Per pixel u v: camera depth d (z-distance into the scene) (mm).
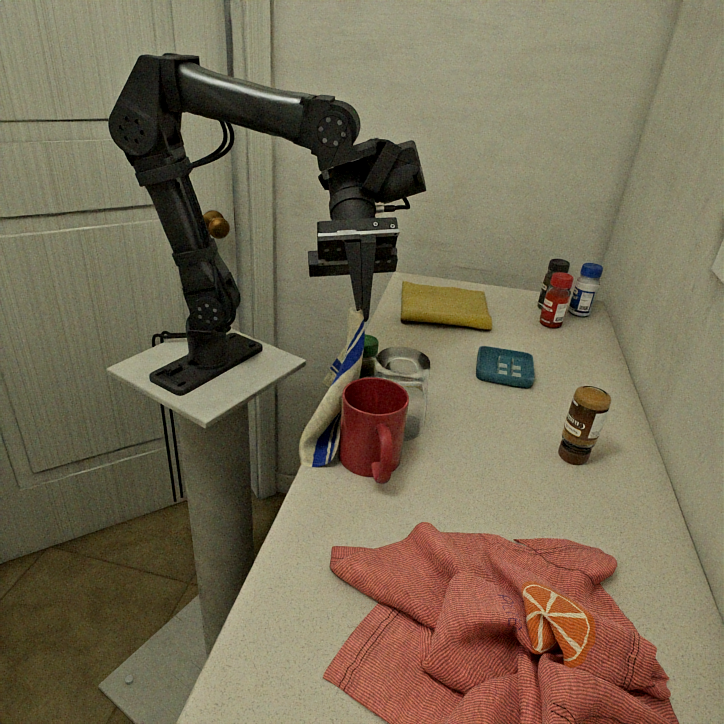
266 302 1511
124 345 1470
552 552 594
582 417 691
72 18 1098
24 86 1109
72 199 1244
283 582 552
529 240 1300
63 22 1094
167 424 1655
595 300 1205
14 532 1557
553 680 431
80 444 1539
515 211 1277
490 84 1166
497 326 1071
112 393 1517
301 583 552
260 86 696
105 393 1506
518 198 1262
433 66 1176
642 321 931
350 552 583
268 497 1875
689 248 787
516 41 1119
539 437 777
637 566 592
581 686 424
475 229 1319
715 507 593
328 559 579
